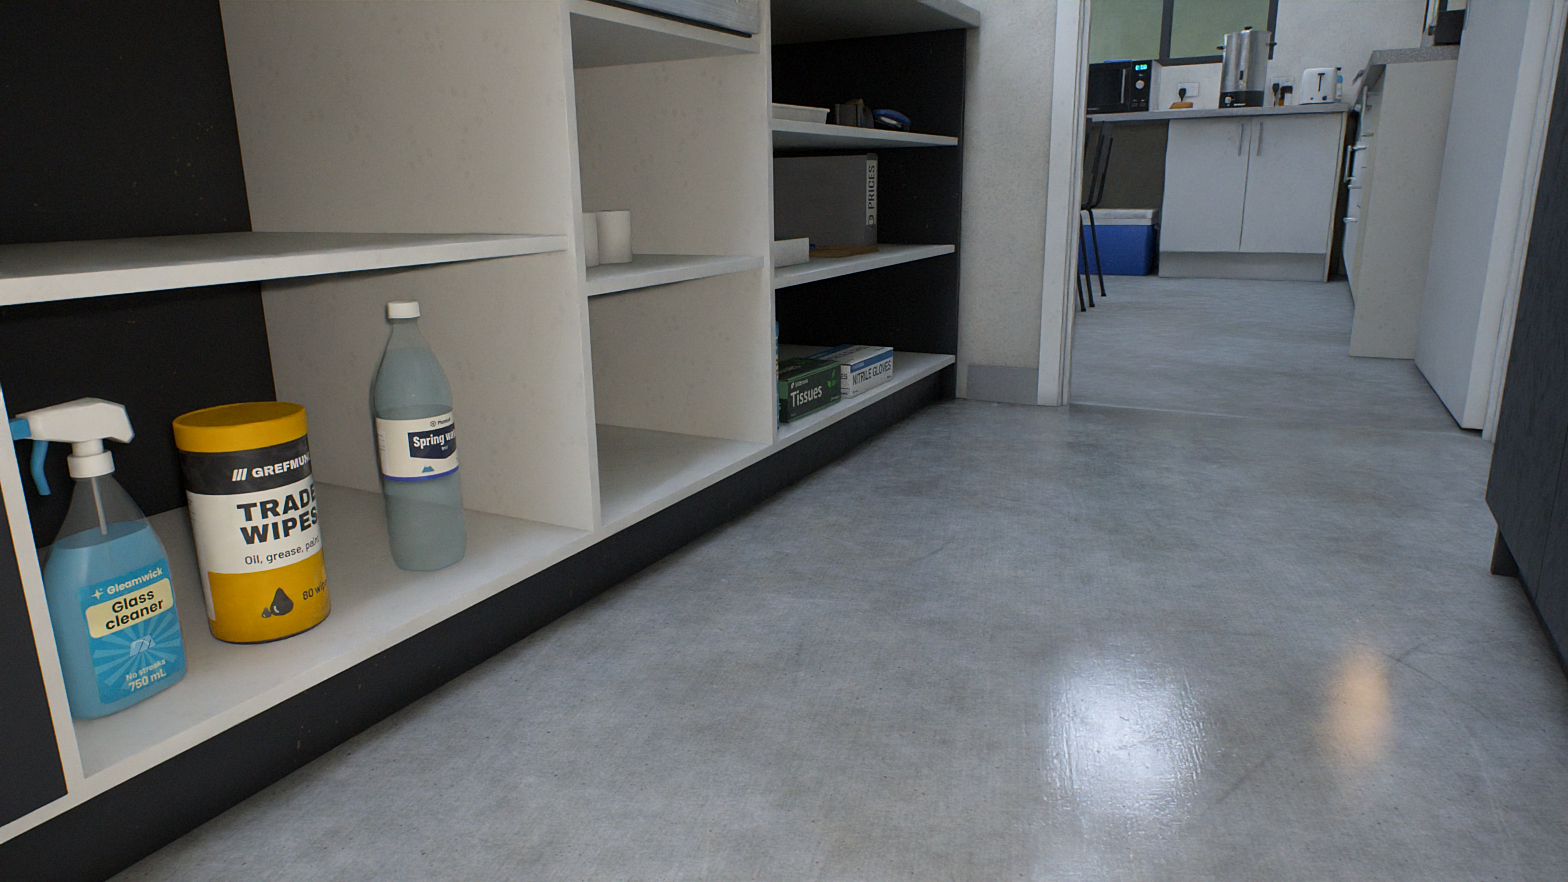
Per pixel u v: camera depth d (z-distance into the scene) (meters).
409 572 1.183
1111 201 6.302
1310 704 1.084
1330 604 1.336
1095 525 1.655
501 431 1.351
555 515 1.340
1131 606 1.340
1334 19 5.542
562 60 1.169
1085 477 1.923
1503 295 2.128
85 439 0.842
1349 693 1.106
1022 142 2.429
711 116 1.651
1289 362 3.071
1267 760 0.981
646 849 0.865
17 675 0.709
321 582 1.042
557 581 1.321
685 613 1.341
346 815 0.920
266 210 1.472
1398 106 2.961
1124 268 5.899
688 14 1.367
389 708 1.090
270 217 1.472
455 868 0.845
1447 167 2.765
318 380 1.505
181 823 0.891
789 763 0.990
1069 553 1.533
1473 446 2.094
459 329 1.344
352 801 0.940
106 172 1.311
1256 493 1.808
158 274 0.794
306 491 1.012
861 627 1.290
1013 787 0.945
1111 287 5.276
